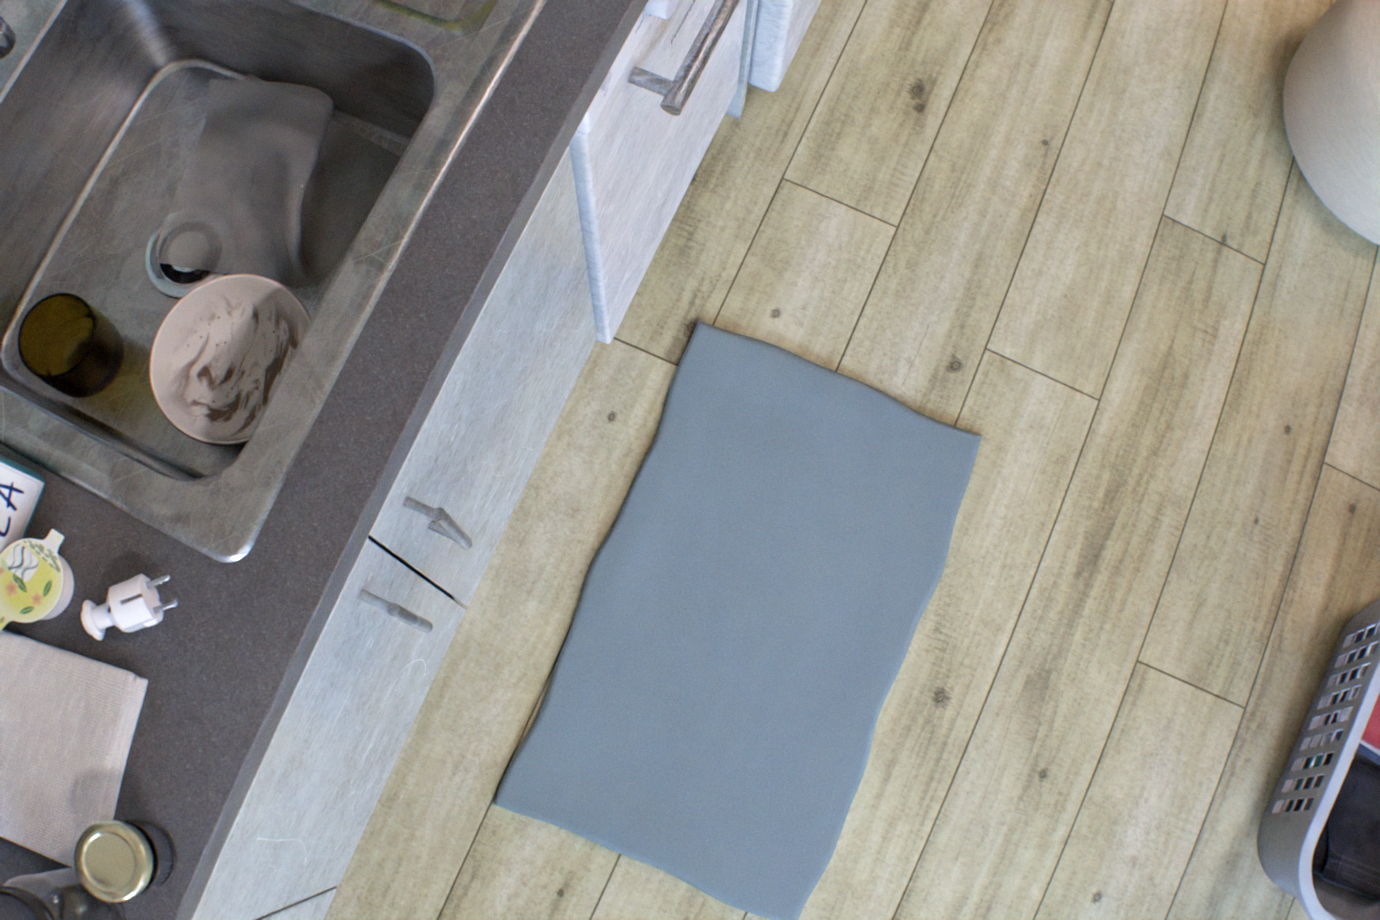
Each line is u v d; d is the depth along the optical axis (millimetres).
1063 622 1793
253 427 1043
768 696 1753
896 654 1765
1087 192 1944
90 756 828
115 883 761
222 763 842
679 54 1364
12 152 994
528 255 1182
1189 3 2035
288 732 1061
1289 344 1898
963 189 1938
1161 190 1950
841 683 1758
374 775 1486
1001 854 1717
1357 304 1918
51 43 982
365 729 1344
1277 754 1755
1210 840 1725
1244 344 1896
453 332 916
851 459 1831
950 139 1957
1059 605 1798
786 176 1934
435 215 935
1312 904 1447
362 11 971
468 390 1183
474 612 1775
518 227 957
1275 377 1885
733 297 1888
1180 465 1849
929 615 1791
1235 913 1701
